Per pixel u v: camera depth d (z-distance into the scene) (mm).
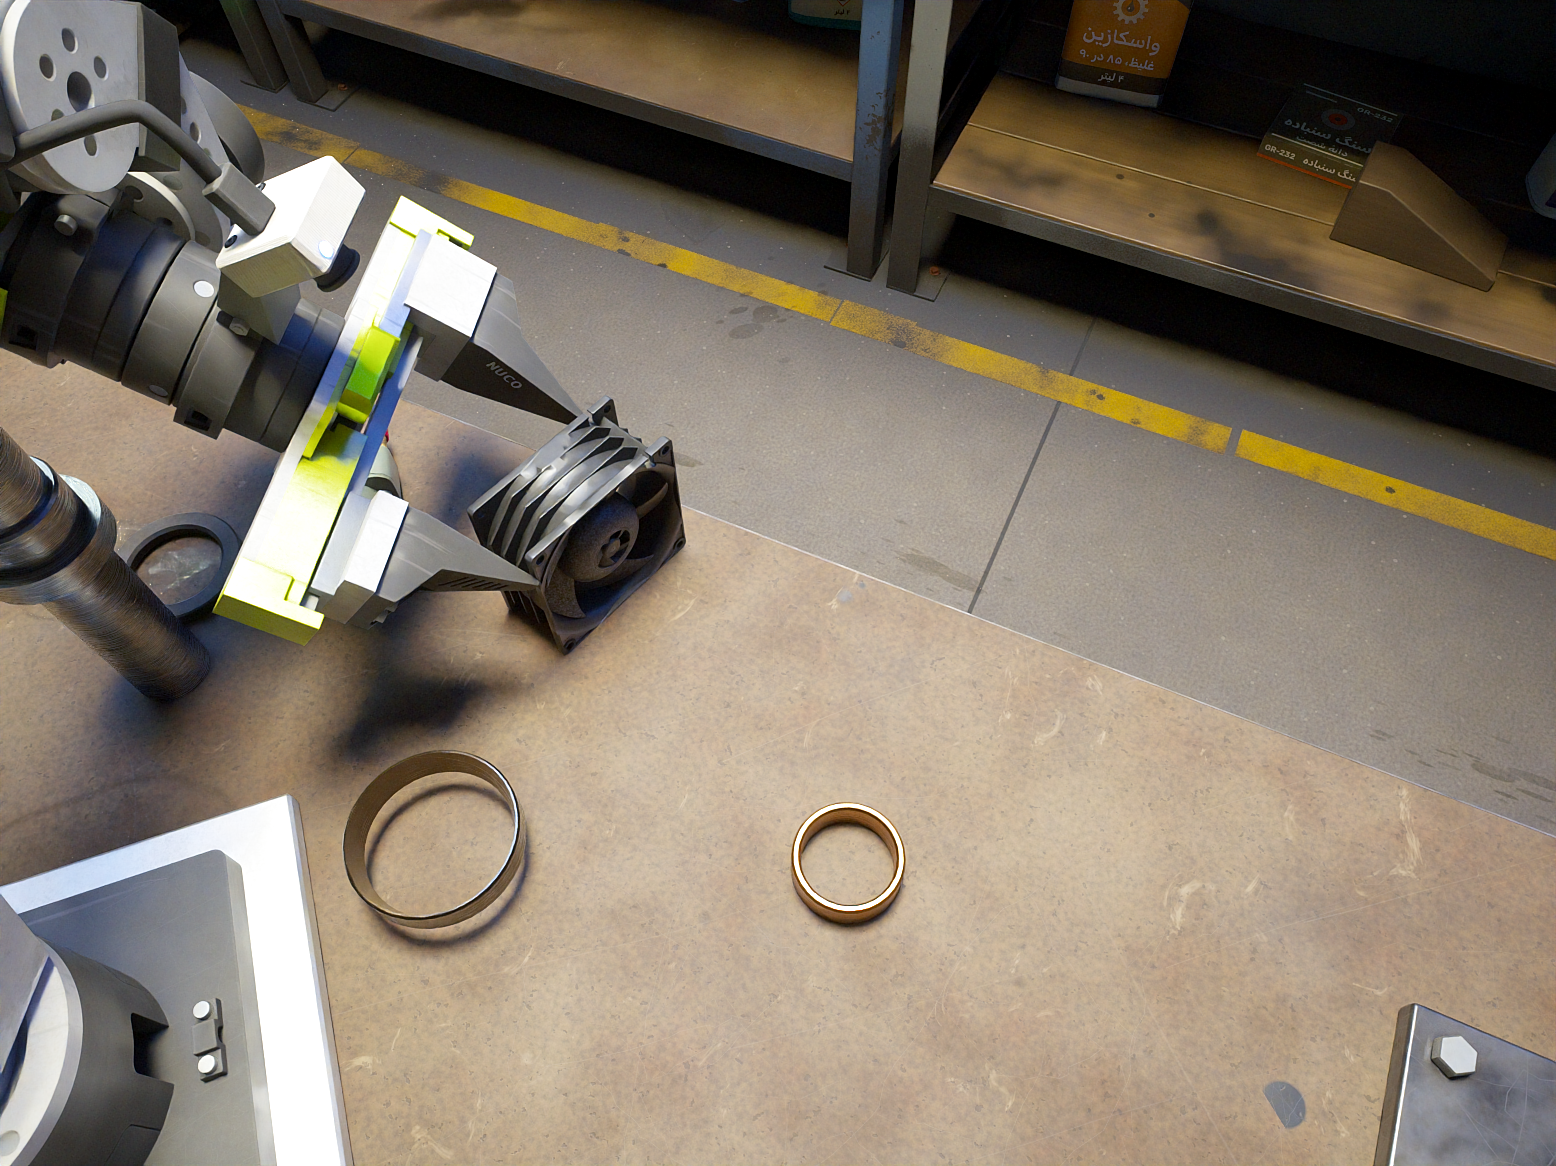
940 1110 405
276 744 480
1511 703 1453
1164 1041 416
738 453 1671
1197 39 1832
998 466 1656
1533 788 1392
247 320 371
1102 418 1702
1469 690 1462
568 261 1884
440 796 468
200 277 379
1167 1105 405
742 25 1858
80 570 400
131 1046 364
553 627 479
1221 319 1808
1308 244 1582
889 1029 419
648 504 498
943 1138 400
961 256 1886
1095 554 1575
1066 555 1574
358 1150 399
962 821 461
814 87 1772
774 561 527
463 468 557
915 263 1780
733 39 1838
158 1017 391
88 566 403
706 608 514
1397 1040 412
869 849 455
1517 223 1602
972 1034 418
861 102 1584
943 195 1659
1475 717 1442
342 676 497
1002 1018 421
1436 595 1537
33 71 307
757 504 1622
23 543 383
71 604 419
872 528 1600
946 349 1776
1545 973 428
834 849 455
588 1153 398
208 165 318
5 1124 318
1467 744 1423
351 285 1857
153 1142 375
